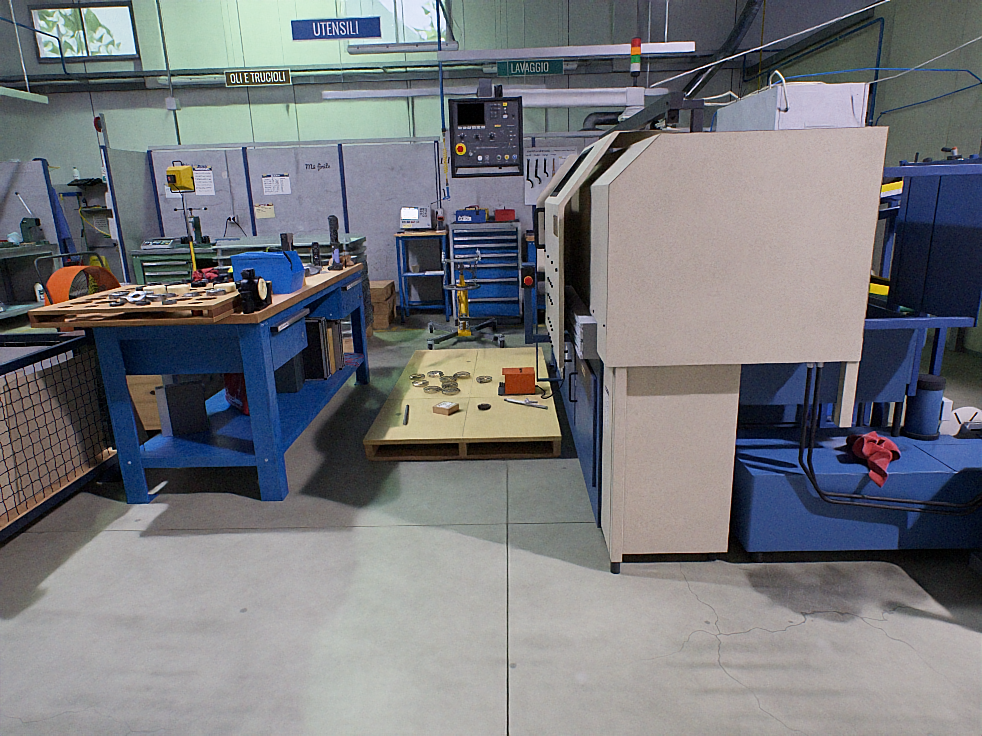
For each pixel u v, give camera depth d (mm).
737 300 2010
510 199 6981
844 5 9078
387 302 6621
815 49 7165
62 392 2829
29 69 9506
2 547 2592
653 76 9371
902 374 2351
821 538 2263
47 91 9525
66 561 2475
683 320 2030
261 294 2699
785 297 2005
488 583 2252
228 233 7136
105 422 3351
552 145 6826
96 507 2911
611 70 9305
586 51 5673
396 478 3114
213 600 2204
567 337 3237
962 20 4976
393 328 6657
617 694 1739
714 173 1911
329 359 4081
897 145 5840
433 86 9463
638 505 2264
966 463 2242
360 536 2591
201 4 9231
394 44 7224
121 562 2456
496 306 6588
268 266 3140
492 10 9180
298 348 3183
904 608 2052
